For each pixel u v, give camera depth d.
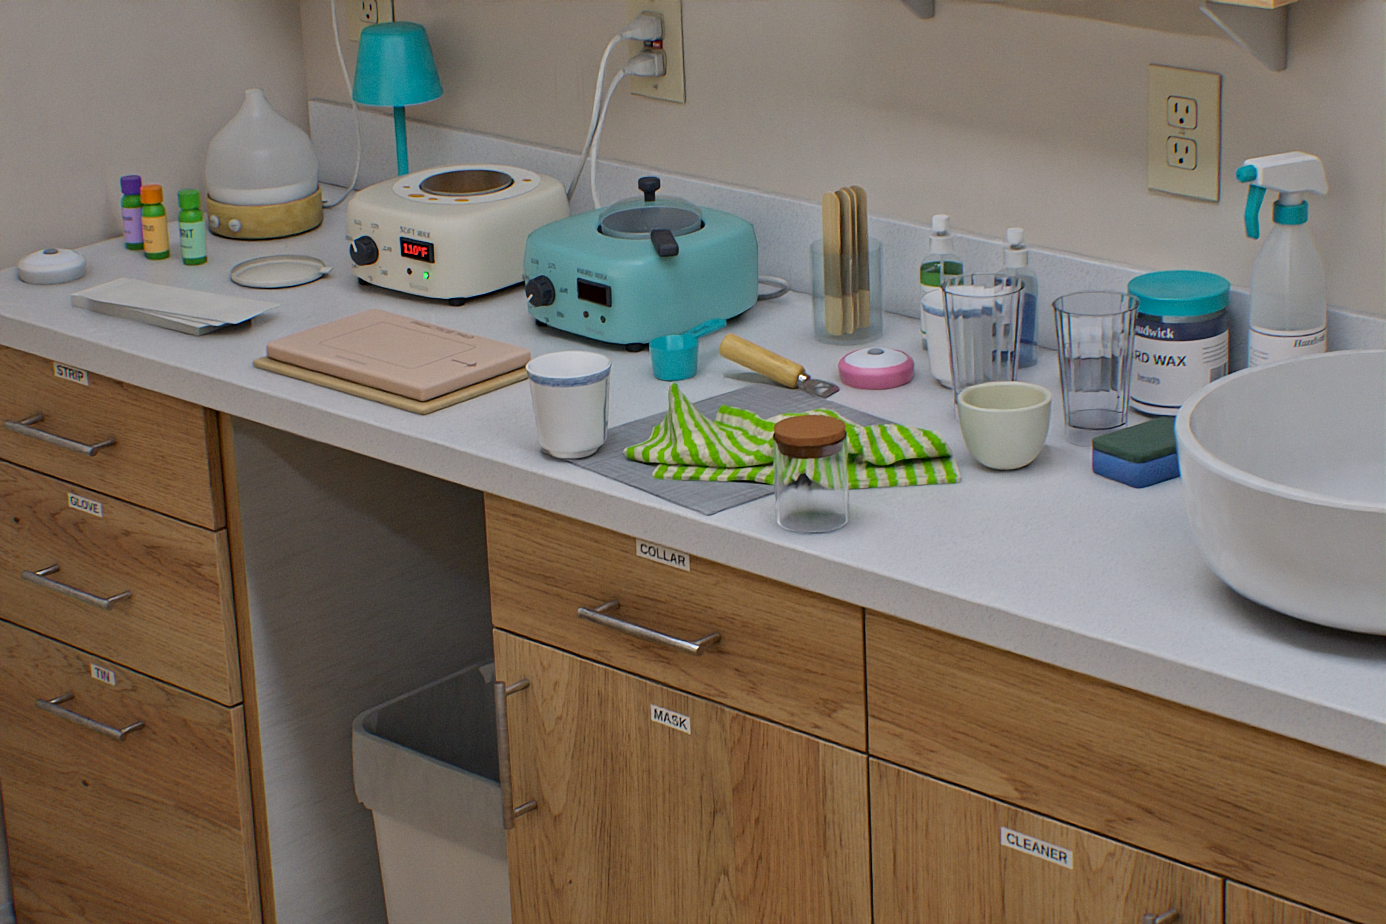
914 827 3.028
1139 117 3.354
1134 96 3.352
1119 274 3.400
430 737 3.834
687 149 3.798
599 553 3.222
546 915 3.426
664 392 3.417
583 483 3.181
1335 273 3.245
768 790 3.148
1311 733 2.664
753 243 3.605
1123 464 3.106
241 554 3.656
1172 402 3.260
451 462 3.303
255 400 3.494
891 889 3.070
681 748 3.216
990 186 3.509
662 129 3.817
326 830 3.824
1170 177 3.341
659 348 3.476
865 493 3.122
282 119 4.008
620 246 3.549
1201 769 2.780
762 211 3.718
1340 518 2.656
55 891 4.061
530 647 3.330
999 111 3.474
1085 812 2.881
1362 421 3.000
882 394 3.381
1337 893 2.718
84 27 3.973
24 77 3.927
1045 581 2.903
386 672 3.841
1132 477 3.100
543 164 3.941
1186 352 3.242
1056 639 2.821
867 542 3.007
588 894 3.371
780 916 3.183
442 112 4.066
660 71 3.778
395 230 3.719
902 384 3.402
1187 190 3.331
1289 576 2.709
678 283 3.530
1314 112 3.213
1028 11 3.414
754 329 3.597
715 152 3.769
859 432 3.158
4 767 4.066
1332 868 2.715
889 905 3.077
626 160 3.871
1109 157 3.393
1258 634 2.778
